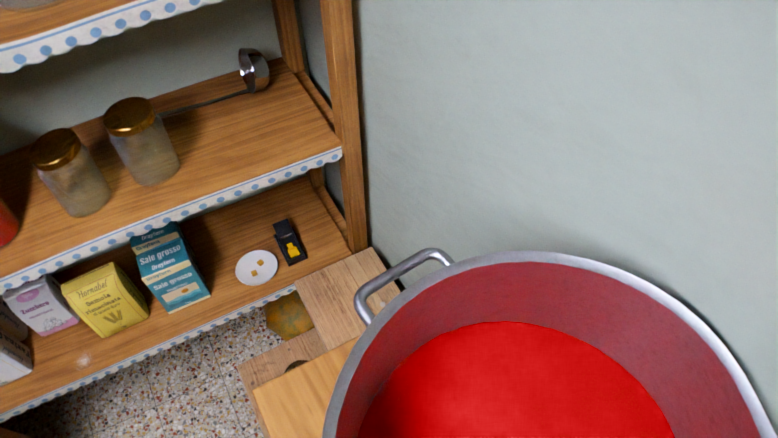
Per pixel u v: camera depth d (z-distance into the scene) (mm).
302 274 1147
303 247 1192
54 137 711
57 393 980
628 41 336
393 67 696
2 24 517
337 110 829
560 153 449
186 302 1080
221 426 1348
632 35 331
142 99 759
